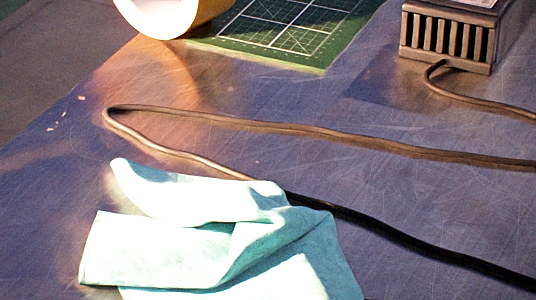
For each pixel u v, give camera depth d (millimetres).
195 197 1104
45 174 1193
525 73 1354
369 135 1254
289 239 1059
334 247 1066
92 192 1171
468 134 1258
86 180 1186
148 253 1079
